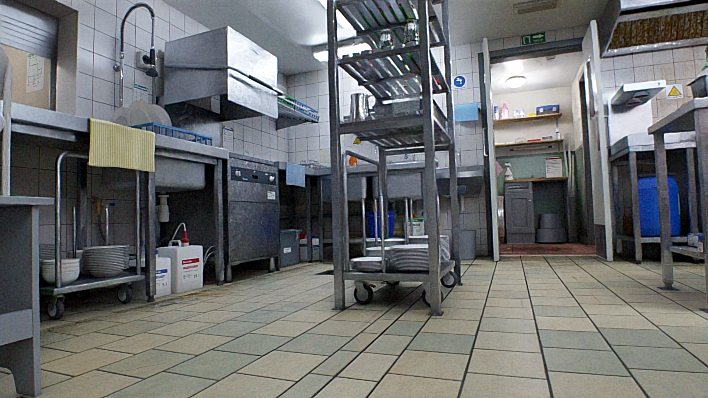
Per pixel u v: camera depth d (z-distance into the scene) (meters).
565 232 5.339
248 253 2.937
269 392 0.978
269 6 3.292
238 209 2.853
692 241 1.905
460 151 4.136
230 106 3.551
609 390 0.910
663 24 3.354
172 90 2.971
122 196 2.737
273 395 0.960
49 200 1.004
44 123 1.631
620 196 3.597
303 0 3.221
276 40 3.934
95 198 2.526
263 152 4.380
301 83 4.842
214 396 0.960
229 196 2.768
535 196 5.715
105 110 2.641
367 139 2.257
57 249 1.725
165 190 2.648
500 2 3.327
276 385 1.019
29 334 0.955
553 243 5.240
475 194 3.966
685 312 1.551
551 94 5.698
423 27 1.765
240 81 2.920
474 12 3.491
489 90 3.568
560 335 1.346
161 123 2.398
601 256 3.392
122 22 2.712
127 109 2.417
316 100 4.760
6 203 0.904
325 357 1.220
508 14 3.535
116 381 1.057
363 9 2.061
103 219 2.596
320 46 4.096
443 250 2.204
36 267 0.982
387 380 1.031
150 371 1.130
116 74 2.727
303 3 3.267
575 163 5.557
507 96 5.916
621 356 1.121
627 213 3.572
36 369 0.965
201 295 2.306
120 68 2.696
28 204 0.954
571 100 5.600
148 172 2.177
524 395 0.911
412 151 2.549
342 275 1.873
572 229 5.443
